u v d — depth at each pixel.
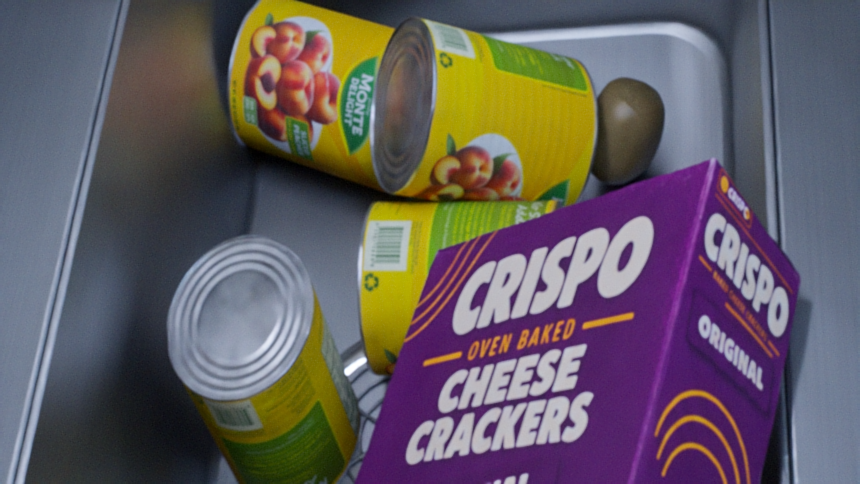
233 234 0.809
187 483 0.731
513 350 0.537
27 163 0.655
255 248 0.692
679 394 0.474
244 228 0.824
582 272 0.531
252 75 0.793
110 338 0.656
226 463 0.758
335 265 0.804
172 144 0.734
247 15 0.804
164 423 0.708
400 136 0.723
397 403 0.581
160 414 0.704
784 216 0.561
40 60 0.685
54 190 0.644
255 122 0.802
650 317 0.487
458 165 0.708
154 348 0.701
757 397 0.502
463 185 0.718
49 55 0.685
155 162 0.713
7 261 0.630
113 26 0.686
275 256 0.688
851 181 0.562
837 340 0.531
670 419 0.469
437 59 0.697
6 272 0.628
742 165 0.712
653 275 0.498
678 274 0.488
